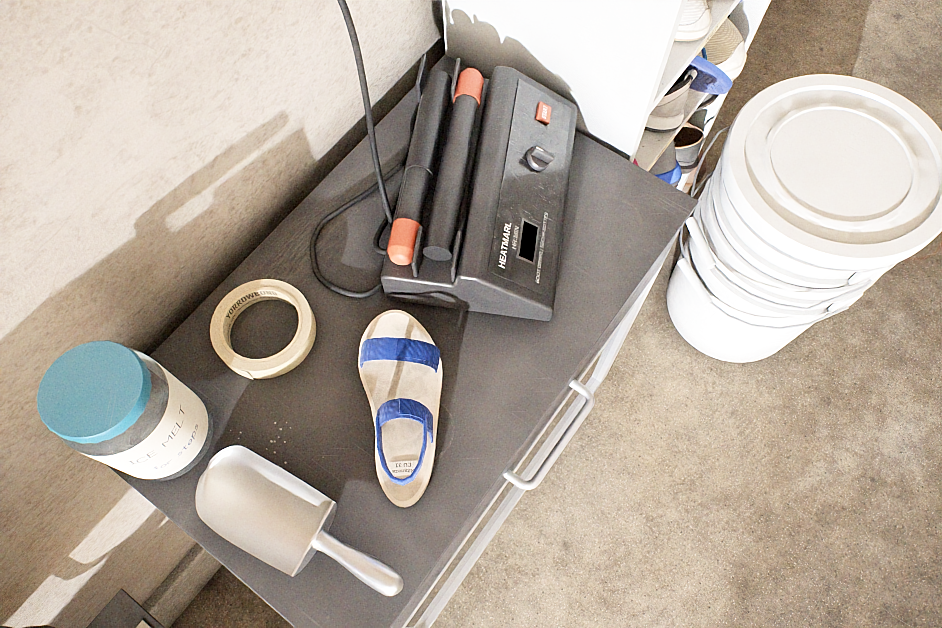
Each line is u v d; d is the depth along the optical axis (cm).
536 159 75.0
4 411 66.1
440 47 94.0
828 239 100.2
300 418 71.2
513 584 128.0
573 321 75.2
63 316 65.3
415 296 73.5
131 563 104.3
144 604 115.9
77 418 55.7
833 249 99.0
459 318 75.4
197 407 66.7
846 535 131.3
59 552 87.0
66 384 56.8
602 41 72.8
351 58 79.2
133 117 59.1
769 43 176.9
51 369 57.3
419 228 69.1
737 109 169.2
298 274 77.5
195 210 71.9
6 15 46.6
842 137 107.0
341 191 81.7
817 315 121.7
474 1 80.1
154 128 61.6
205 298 81.8
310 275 77.5
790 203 102.3
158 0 55.0
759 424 139.4
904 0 181.9
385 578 61.7
